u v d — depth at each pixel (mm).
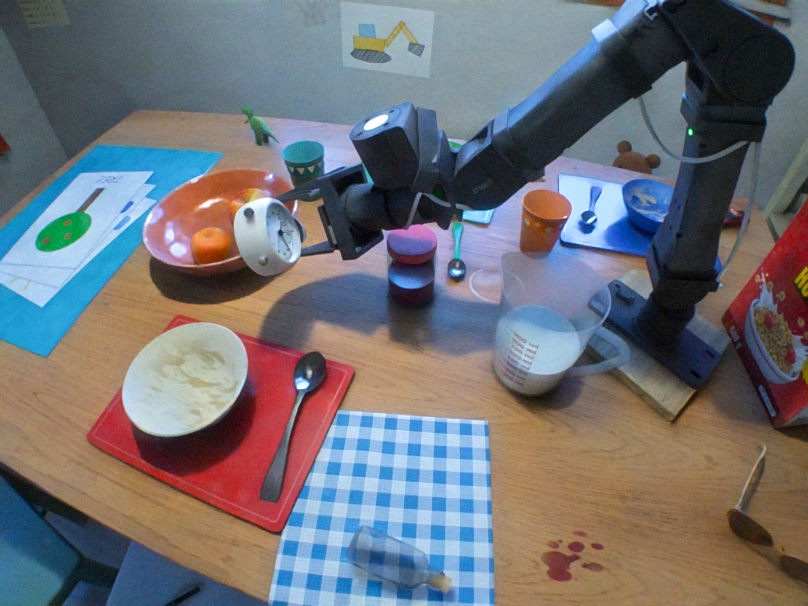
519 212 763
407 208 451
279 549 410
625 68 302
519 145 372
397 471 466
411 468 468
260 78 1476
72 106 1805
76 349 572
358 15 1224
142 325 602
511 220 748
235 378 507
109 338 586
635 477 453
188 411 493
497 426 501
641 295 610
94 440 476
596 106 333
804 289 434
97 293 644
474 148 419
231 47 1406
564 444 483
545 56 1168
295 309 620
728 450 466
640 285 623
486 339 583
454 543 415
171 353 514
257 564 401
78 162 925
